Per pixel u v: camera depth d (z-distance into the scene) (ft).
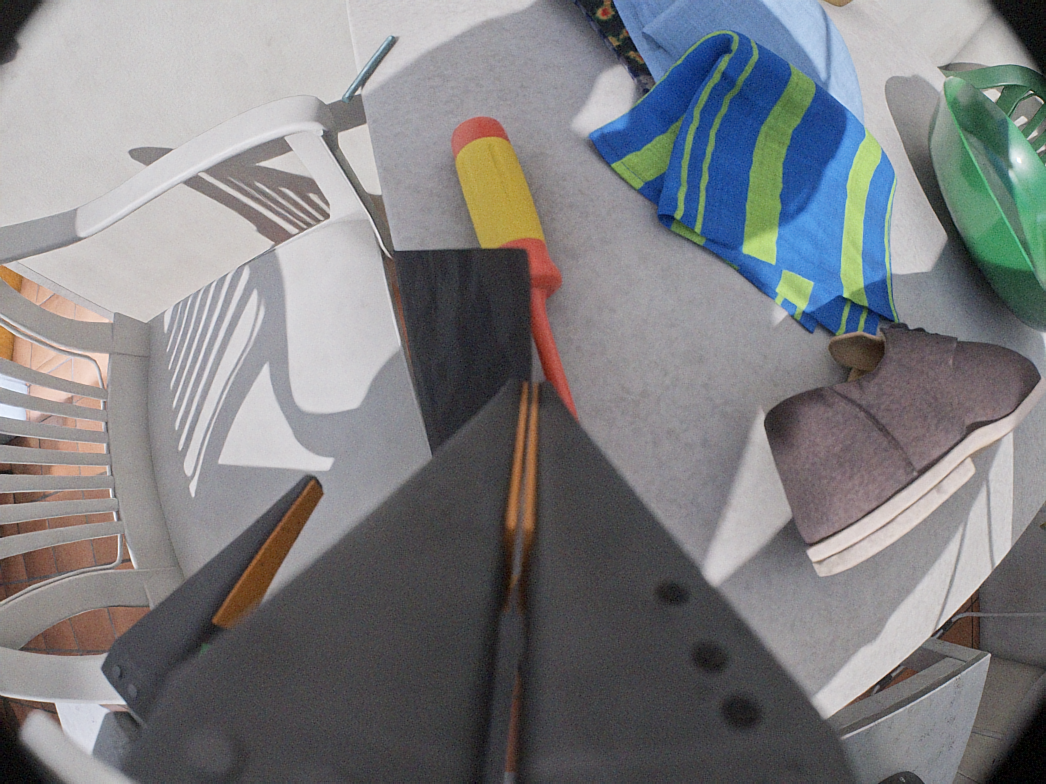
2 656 0.513
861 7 0.999
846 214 0.689
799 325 0.688
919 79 0.910
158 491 1.570
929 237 0.747
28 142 0.881
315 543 1.573
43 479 1.001
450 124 0.759
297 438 1.667
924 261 0.731
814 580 0.601
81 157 1.157
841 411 0.486
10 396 0.916
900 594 0.589
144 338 1.668
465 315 0.505
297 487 0.432
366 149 2.030
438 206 0.720
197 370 1.711
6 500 2.737
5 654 0.527
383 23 0.838
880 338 0.579
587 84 0.788
